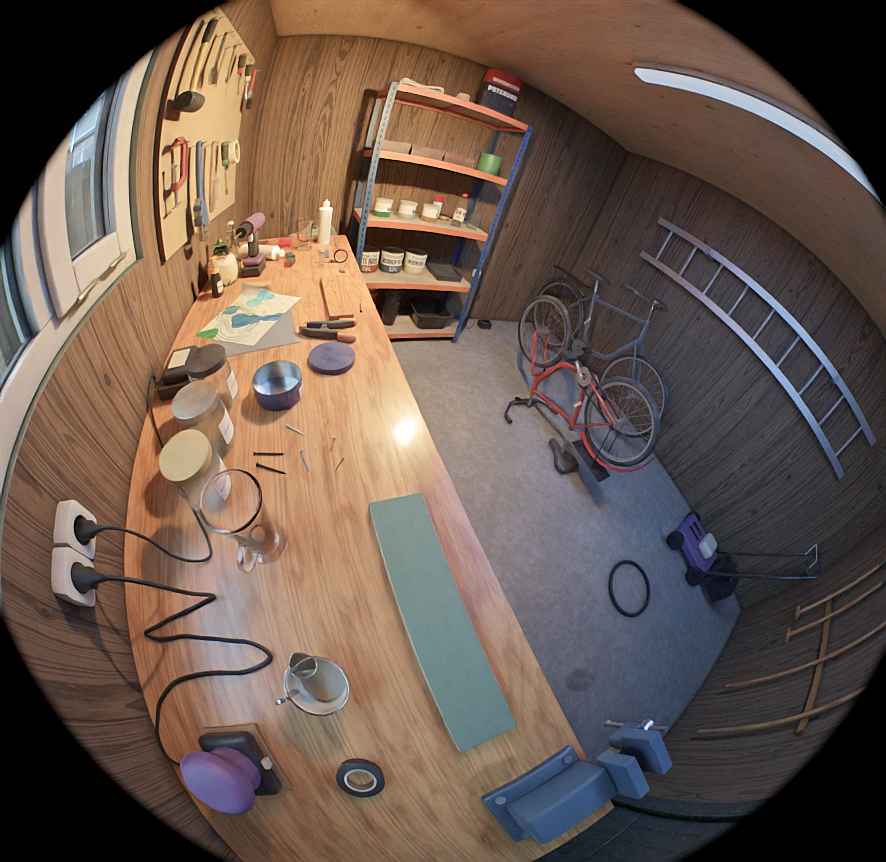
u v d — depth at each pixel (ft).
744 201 2.991
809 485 3.144
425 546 1.365
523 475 5.625
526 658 1.149
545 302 9.736
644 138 3.607
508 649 1.167
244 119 1.947
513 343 8.856
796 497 3.475
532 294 9.219
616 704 2.976
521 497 5.281
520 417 6.685
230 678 0.721
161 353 1.557
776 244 2.798
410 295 7.628
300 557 1.205
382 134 3.145
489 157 4.263
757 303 3.859
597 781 0.520
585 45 1.128
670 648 3.739
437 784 0.639
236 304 2.269
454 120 3.976
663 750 0.523
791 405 3.563
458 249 6.925
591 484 5.957
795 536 3.378
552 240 7.598
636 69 1.112
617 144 4.944
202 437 1.026
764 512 4.310
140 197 0.715
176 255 1.565
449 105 3.349
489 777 0.691
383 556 1.281
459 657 1.055
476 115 3.742
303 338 2.179
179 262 1.660
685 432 6.419
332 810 0.414
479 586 1.355
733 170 2.210
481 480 5.295
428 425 5.792
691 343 5.817
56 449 0.417
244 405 1.626
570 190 6.213
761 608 3.723
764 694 1.403
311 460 1.545
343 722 0.773
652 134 3.152
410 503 1.492
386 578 1.268
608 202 6.627
